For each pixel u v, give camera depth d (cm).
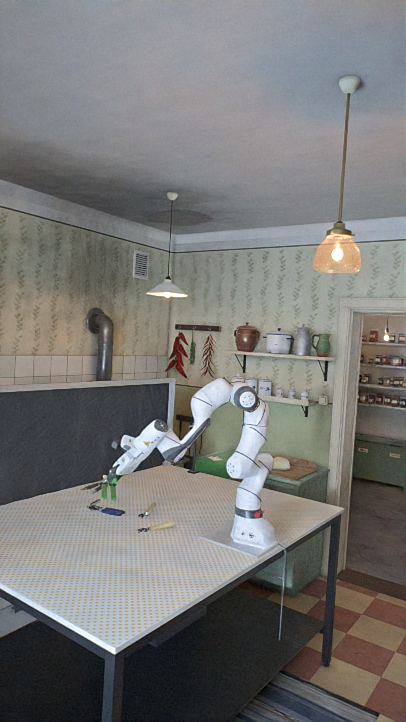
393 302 378.2
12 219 351.4
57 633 272.8
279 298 432.3
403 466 667.3
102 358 409.0
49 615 169.3
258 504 236.0
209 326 463.9
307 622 297.6
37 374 376.5
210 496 300.7
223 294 463.5
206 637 276.9
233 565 210.9
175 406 495.7
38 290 372.9
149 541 230.4
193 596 183.9
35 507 265.6
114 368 440.5
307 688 275.5
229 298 460.0
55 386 283.7
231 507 283.2
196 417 225.2
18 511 258.4
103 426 318.4
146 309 469.6
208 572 203.3
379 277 385.7
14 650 256.5
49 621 170.9
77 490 297.6
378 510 583.7
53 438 289.6
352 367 406.0
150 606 175.5
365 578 410.8
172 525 247.9
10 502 270.3
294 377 425.4
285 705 261.7
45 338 381.2
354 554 456.8
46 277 377.7
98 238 415.9
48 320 382.1
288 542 238.8
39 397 279.5
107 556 212.6
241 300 453.1
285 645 273.8
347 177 290.5
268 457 240.1
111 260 429.4
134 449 220.1
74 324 402.5
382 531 517.9
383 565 437.3
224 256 462.5
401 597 383.0
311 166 275.8
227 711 223.0
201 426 224.4
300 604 364.1
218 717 219.2
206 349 462.3
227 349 461.8
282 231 428.6
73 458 301.4
